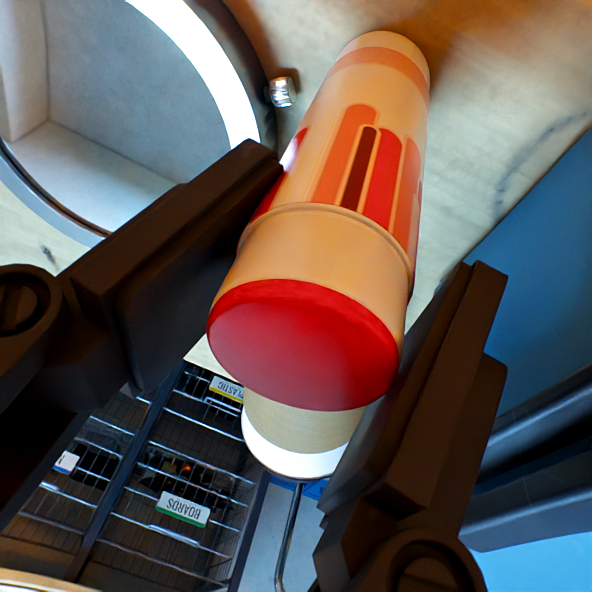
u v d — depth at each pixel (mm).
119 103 143
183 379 1863
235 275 59
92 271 52
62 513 1533
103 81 138
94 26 126
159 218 59
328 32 129
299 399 70
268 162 73
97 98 143
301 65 137
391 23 123
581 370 76
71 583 1040
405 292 66
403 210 71
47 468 64
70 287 60
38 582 1023
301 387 67
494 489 89
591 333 93
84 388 60
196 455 1840
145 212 70
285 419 181
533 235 130
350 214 64
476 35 121
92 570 1476
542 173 144
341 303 53
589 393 74
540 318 111
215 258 70
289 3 126
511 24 117
